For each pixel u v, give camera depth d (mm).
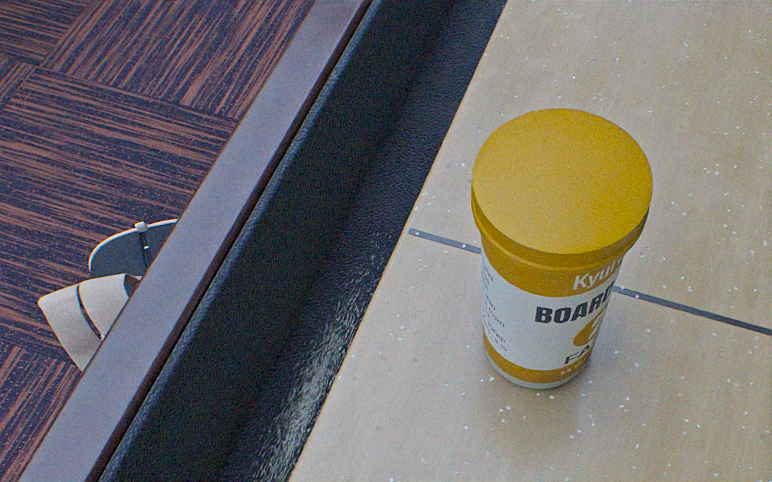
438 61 633
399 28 551
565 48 534
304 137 451
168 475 408
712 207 472
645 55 531
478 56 636
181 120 1484
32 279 1319
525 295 314
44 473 353
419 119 604
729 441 403
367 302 529
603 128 295
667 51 533
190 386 403
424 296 442
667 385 417
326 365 507
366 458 398
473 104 510
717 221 467
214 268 407
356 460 397
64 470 354
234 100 1508
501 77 521
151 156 1443
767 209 472
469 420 408
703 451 400
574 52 532
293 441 482
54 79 1531
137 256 1064
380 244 551
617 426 407
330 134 486
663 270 451
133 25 1602
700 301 442
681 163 488
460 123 502
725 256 456
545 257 275
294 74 468
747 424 407
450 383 417
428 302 440
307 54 475
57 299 767
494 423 407
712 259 455
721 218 468
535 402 413
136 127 1475
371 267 542
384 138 589
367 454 399
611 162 287
